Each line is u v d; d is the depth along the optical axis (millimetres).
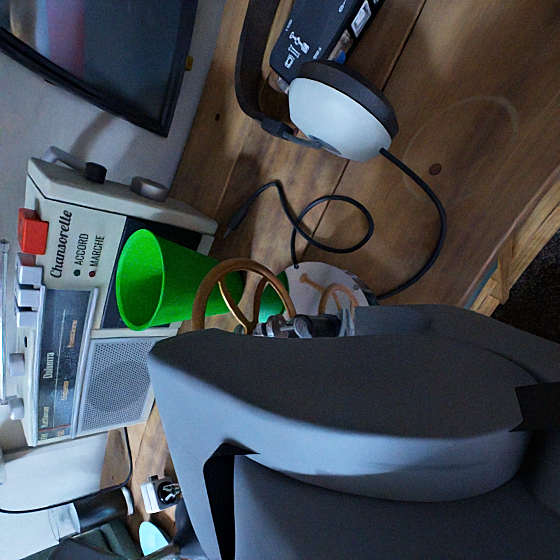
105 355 331
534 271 639
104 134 308
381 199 210
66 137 288
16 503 556
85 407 359
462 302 184
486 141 163
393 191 203
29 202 238
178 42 289
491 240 167
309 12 205
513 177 157
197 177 346
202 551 372
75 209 220
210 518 81
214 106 316
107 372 348
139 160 349
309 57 209
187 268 245
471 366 50
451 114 173
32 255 236
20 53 231
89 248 248
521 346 56
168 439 93
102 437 598
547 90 147
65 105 273
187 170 358
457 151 173
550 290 623
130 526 580
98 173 238
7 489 520
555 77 145
